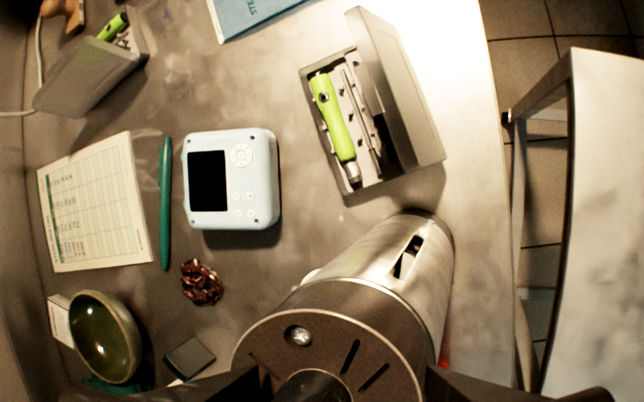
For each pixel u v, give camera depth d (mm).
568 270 416
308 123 399
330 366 136
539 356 1199
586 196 403
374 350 131
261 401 146
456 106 359
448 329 379
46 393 498
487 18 1154
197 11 422
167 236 448
